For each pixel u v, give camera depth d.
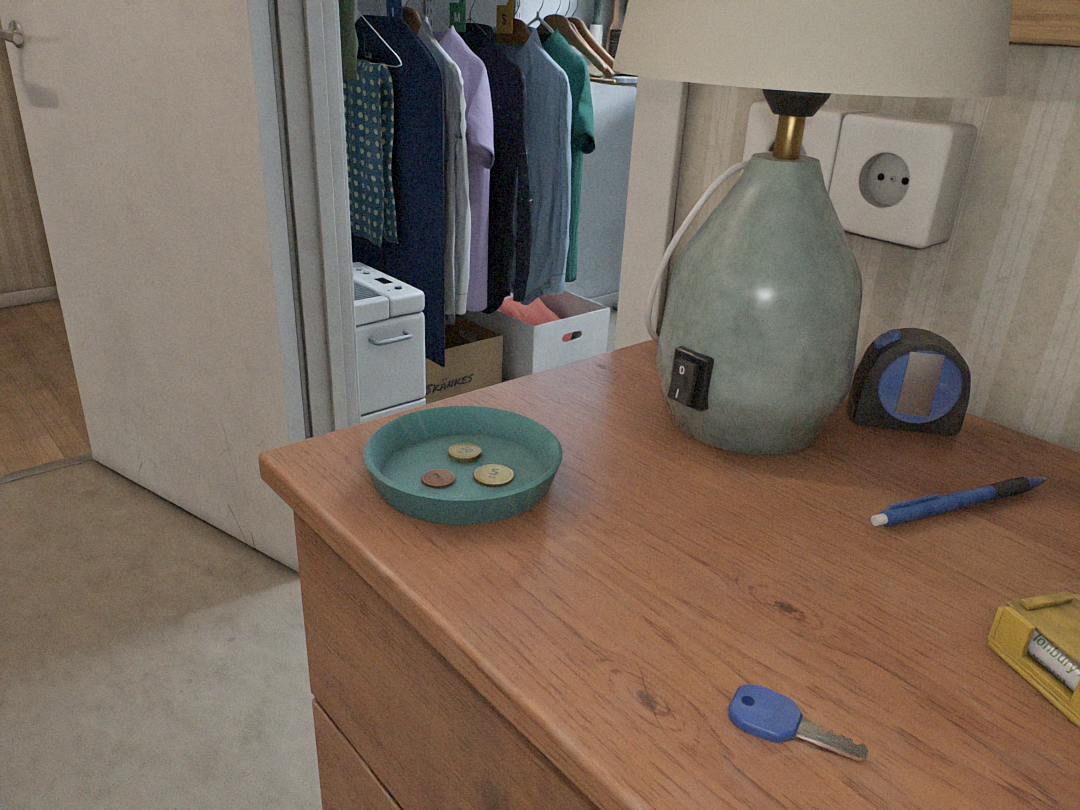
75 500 1.954
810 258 0.489
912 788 0.306
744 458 0.534
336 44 1.395
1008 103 0.561
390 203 2.178
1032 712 0.344
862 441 0.564
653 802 0.296
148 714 1.382
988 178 0.582
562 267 2.446
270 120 1.363
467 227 2.146
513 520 0.457
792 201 0.491
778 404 0.508
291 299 1.502
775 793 0.302
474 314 2.768
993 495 0.491
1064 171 0.546
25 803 1.220
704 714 0.335
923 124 0.571
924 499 0.473
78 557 1.757
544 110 2.330
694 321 0.516
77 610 1.606
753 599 0.403
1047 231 0.562
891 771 0.313
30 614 1.590
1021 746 0.327
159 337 1.737
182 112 1.448
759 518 0.470
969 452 0.556
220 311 1.580
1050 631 0.353
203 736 1.346
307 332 1.549
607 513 0.467
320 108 1.403
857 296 0.509
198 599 1.652
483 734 0.399
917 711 0.341
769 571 0.425
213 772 1.284
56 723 1.356
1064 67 0.532
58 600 1.630
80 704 1.395
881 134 0.593
